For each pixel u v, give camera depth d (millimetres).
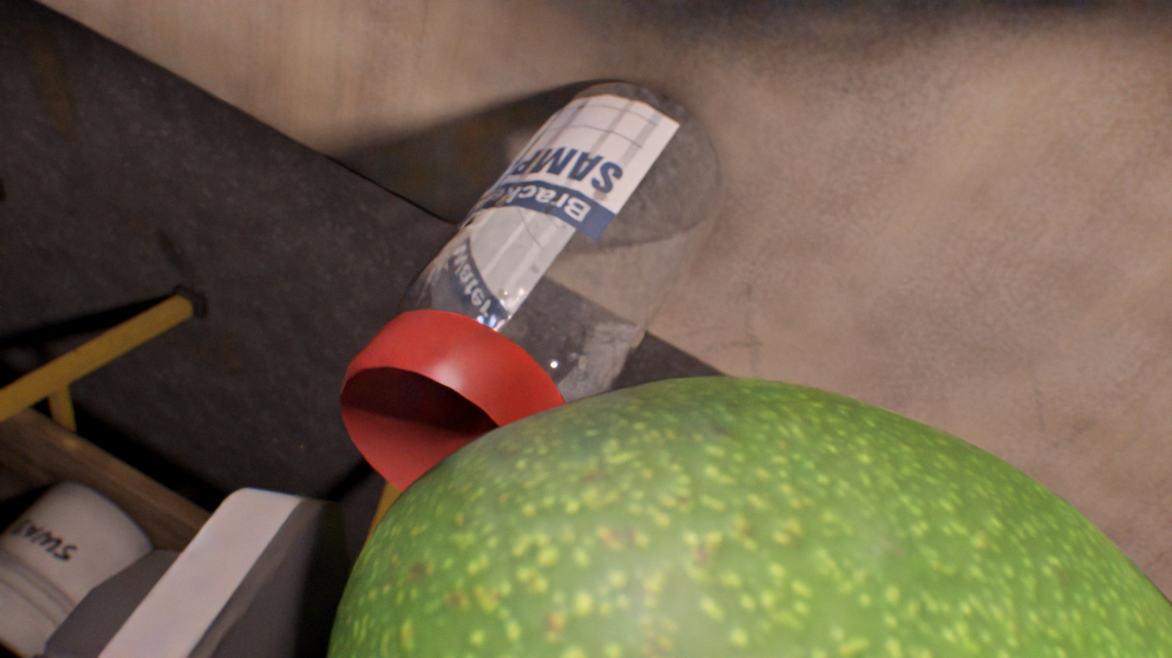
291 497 82
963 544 68
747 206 285
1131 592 75
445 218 337
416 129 318
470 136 311
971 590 66
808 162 269
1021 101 237
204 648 68
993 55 233
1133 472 287
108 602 77
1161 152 231
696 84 268
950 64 238
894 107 250
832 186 270
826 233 280
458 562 67
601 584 63
